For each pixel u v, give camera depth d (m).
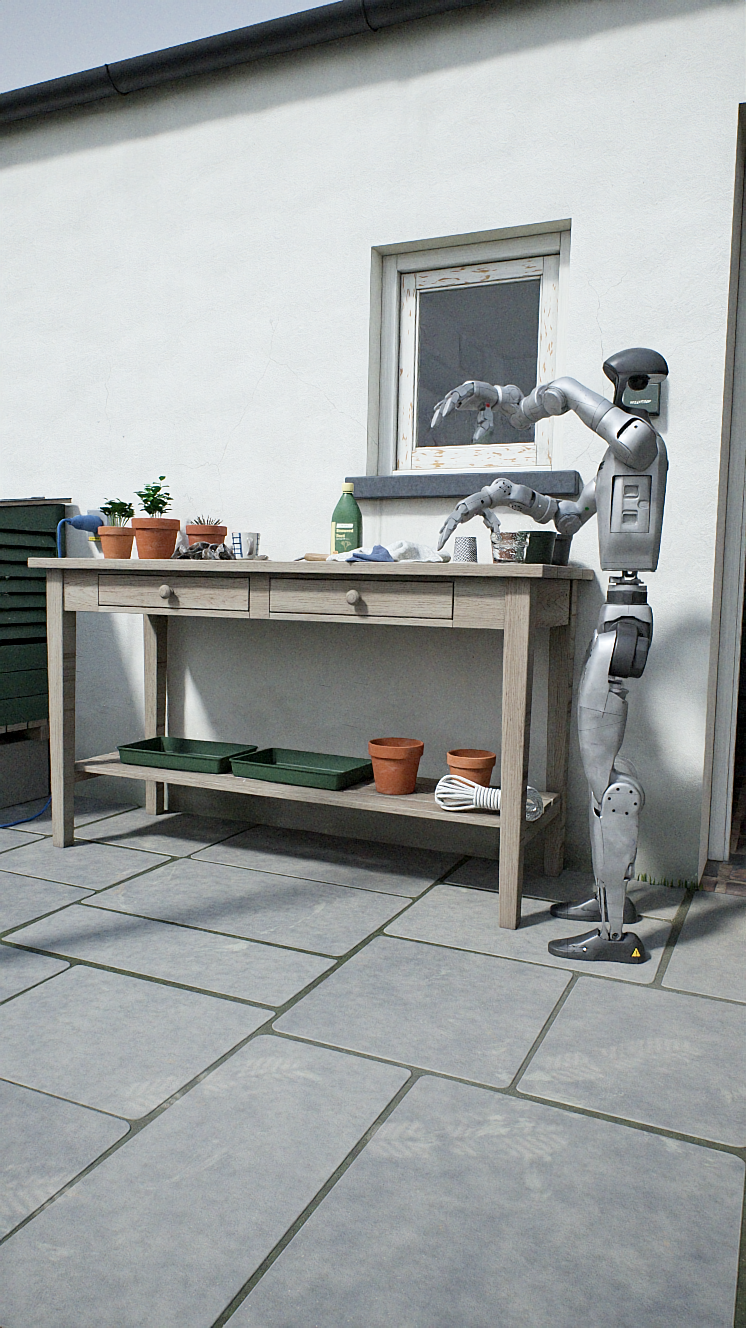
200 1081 1.471
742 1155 1.310
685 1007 1.763
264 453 2.919
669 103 2.354
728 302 2.346
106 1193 1.196
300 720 2.932
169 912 2.202
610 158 2.425
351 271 2.751
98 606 2.581
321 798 2.389
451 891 2.395
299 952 1.982
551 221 2.508
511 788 2.111
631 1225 1.158
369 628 2.810
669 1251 1.114
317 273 2.798
